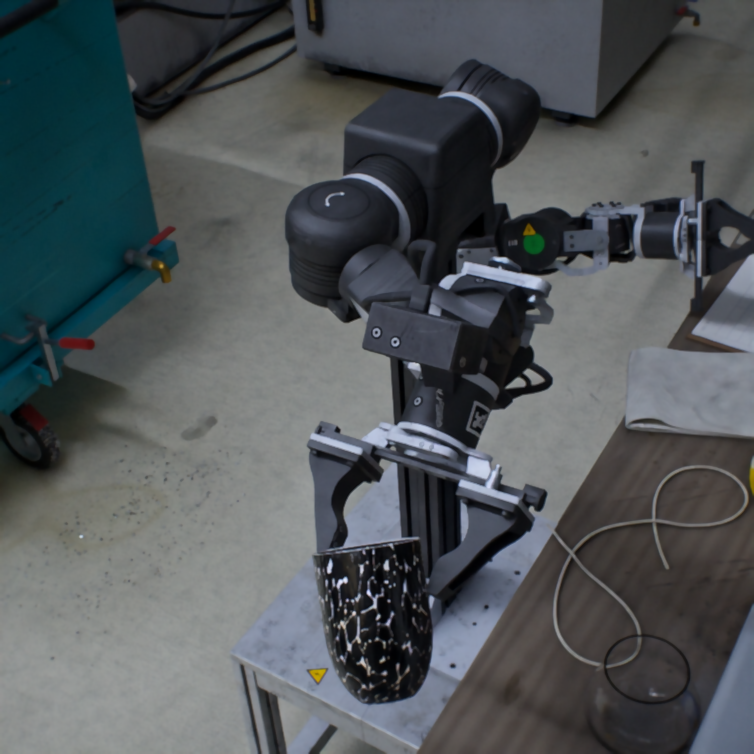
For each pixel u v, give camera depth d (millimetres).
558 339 2962
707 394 1409
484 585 1753
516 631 1168
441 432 816
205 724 2170
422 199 1235
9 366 2453
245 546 2495
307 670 1668
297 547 2485
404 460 841
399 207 1208
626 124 3766
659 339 2939
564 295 3099
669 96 3890
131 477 2673
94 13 2378
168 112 4003
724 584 1198
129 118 2555
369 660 763
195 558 2478
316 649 1694
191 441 2752
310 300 1208
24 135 2307
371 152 1250
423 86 4044
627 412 1387
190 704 2205
